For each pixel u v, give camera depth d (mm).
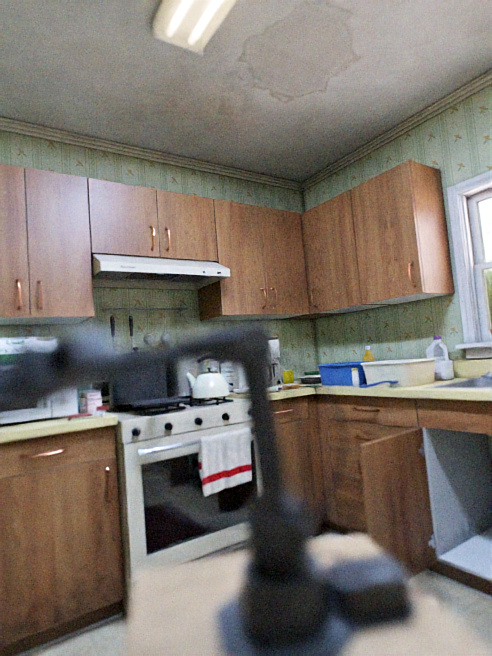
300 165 3142
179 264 2346
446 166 2450
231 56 1950
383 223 2457
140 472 1853
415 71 2163
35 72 1953
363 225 2581
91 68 1956
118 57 1900
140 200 2367
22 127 2332
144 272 2391
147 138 2599
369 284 2555
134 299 2611
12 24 1676
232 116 2435
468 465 2162
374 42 1933
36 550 1677
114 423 1858
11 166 2018
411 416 2028
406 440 1899
